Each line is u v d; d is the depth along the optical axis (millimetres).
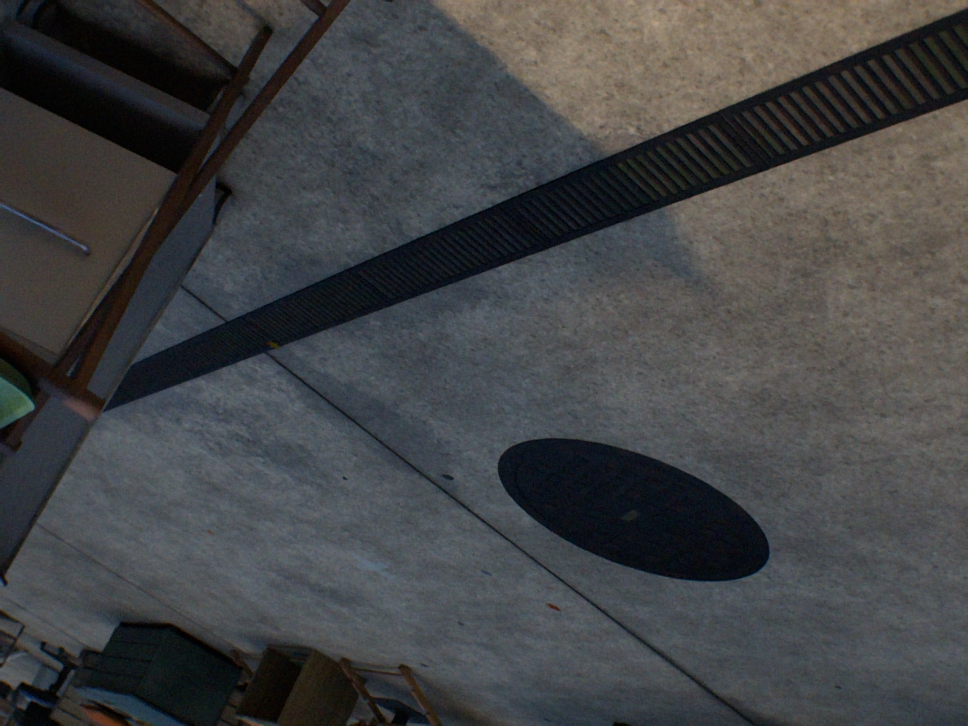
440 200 2048
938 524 2330
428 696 5654
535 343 2341
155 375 3332
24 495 1829
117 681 6912
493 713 5422
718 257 1881
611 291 2082
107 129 2042
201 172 1490
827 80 1475
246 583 5102
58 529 5806
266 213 2315
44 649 10640
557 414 2565
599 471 2723
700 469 2526
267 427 3331
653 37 1535
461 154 1913
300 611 5149
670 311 2063
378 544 3856
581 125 1740
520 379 2494
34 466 1810
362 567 4161
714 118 1613
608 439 2572
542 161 1848
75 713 9563
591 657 4031
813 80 1483
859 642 3014
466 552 3580
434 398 2737
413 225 2148
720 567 2930
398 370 2685
